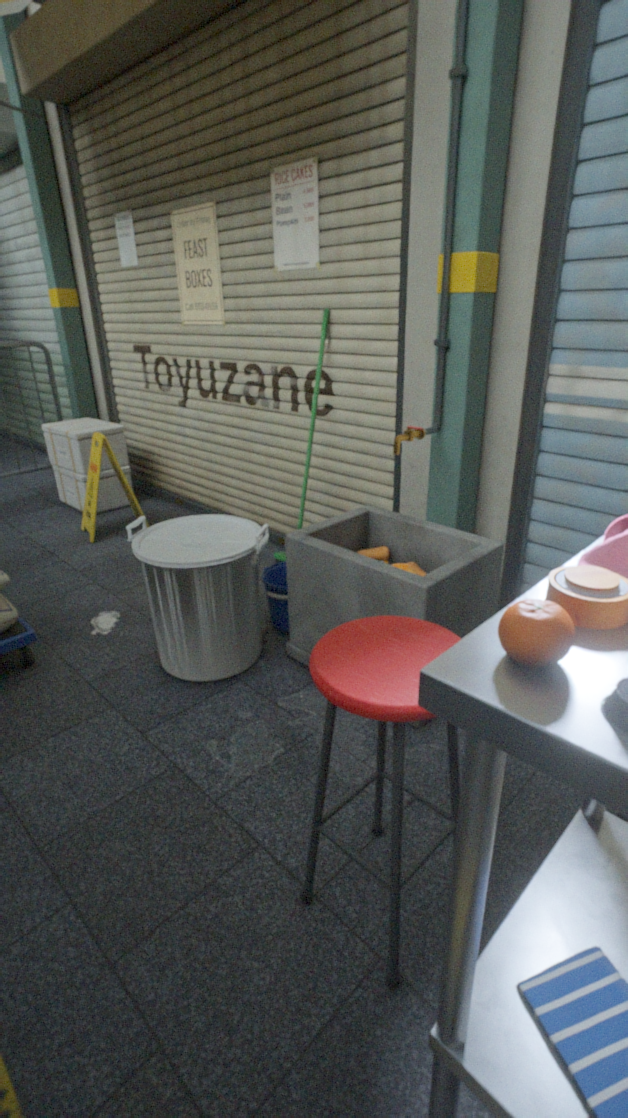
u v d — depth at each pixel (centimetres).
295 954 119.3
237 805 155.8
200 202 292.6
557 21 159.5
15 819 152.1
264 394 302.1
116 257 364.2
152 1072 101.6
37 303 469.1
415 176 201.3
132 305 367.7
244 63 246.5
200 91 269.5
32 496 422.2
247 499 341.5
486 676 48.2
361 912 127.5
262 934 123.2
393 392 243.2
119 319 384.1
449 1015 67.4
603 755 39.4
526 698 45.4
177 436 377.0
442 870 136.8
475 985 76.1
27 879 136.0
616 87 159.1
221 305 304.8
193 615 195.3
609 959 78.1
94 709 194.2
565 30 158.8
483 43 159.4
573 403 192.8
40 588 280.4
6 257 485.3
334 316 253.1
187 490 390.3
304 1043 105.0
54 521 370.6
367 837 145.8
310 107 230.5
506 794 158.1
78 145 356.1
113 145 330.5
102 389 420.4
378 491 266.0
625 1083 65.7
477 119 166.2
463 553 200.9
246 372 309.5
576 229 177.0
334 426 273.4
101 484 379.2
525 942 81.1
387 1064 102.1
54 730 184.6
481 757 51.3
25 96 350.1
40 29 304.0
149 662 220.1
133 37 268.1
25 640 209.4
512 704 44.7
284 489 314.1
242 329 299.0
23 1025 108.6
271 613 240.2
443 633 110.7
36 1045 105.7
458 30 160.4
